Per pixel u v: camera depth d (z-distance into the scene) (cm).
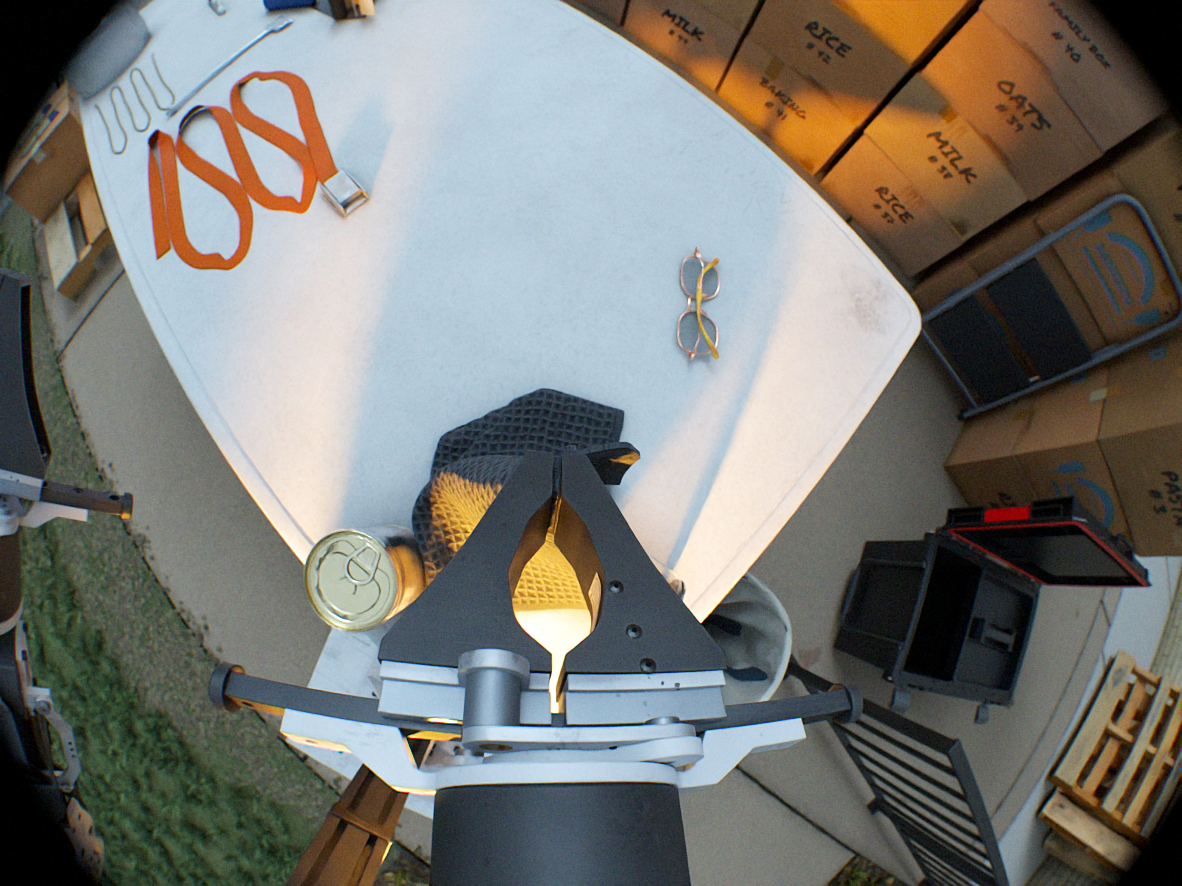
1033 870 130.1
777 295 49.1
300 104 42.5
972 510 89.7
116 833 68.3
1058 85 56.6
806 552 125.2
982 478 125.8
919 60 88.8
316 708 8.6
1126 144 54.5
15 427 8.6
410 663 9.5
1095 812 101.8
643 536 42.8
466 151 45.2
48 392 87.2
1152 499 69.6
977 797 57.5
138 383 97.0
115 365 95.5
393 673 9.2
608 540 13.4
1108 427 77.6
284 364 39.0
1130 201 56.3
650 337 45.6
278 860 84.8
